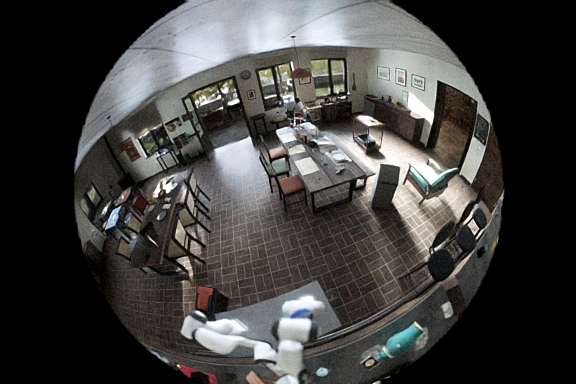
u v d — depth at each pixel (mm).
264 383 538
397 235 2274
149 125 4156
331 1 482
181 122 4586
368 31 1295
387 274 1885
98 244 2460
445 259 1146
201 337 469
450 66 1627
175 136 4805
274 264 2352
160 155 4670
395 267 1921
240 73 4191
